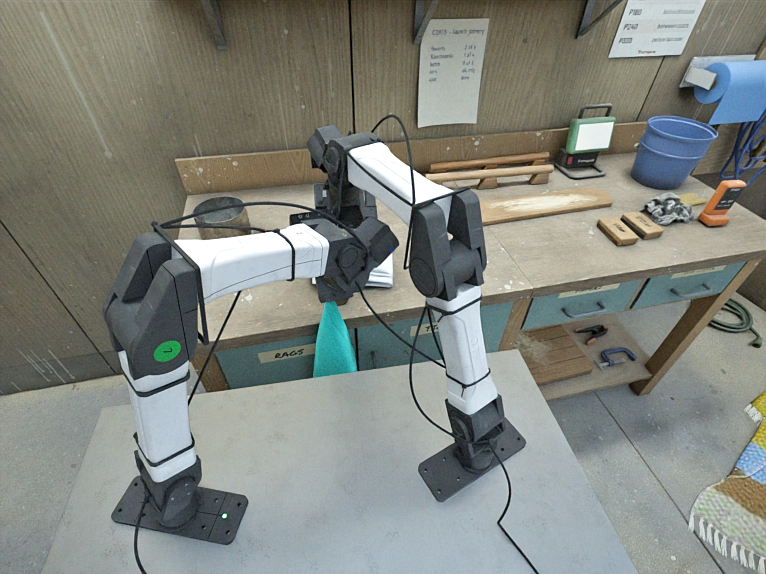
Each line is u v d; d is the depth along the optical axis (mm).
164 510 550
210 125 1207
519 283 1033
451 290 526
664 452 1607
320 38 1126
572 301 1175
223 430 742
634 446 1624
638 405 1762
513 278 1047
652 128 1338
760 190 2038
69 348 1636
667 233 1217
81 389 1753
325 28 1113
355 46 1160
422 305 966
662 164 1356
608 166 1545
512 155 1445
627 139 1594
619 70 1411
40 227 1285
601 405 1757
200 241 445
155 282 389
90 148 1169
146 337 389
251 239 478
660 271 1112
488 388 611
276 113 1230
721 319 2161
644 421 1706
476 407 605
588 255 1127
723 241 1194
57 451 1551
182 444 530
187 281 390
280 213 1247
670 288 1258
